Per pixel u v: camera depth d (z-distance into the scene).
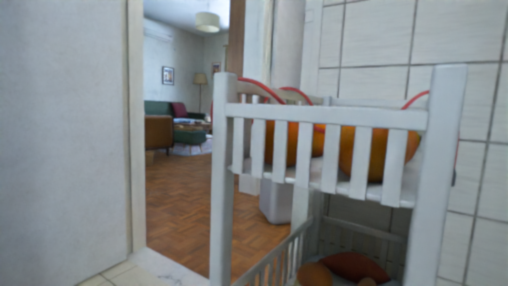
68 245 0.985
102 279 1.074
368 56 0.586
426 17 0.521
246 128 0.362
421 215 0.200
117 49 1.067
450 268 0.537
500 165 0.480
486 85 0.481
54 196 0.927
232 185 0.321
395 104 0.542
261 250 1.364
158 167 3.055
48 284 0.939
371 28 0.577
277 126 0.262
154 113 5.703
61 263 0.970
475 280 0.516
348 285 0.547
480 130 0.491
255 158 0.280
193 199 2.064
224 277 0.328
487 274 0.505
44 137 0.882
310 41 0.650
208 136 5.243
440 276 0.548
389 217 0.593
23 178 0.844
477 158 0.498
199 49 6.861
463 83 0.179
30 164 0.856
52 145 0.905
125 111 1.176
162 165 3.166
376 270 0.529
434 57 0.520
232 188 0.322
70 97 0.937
